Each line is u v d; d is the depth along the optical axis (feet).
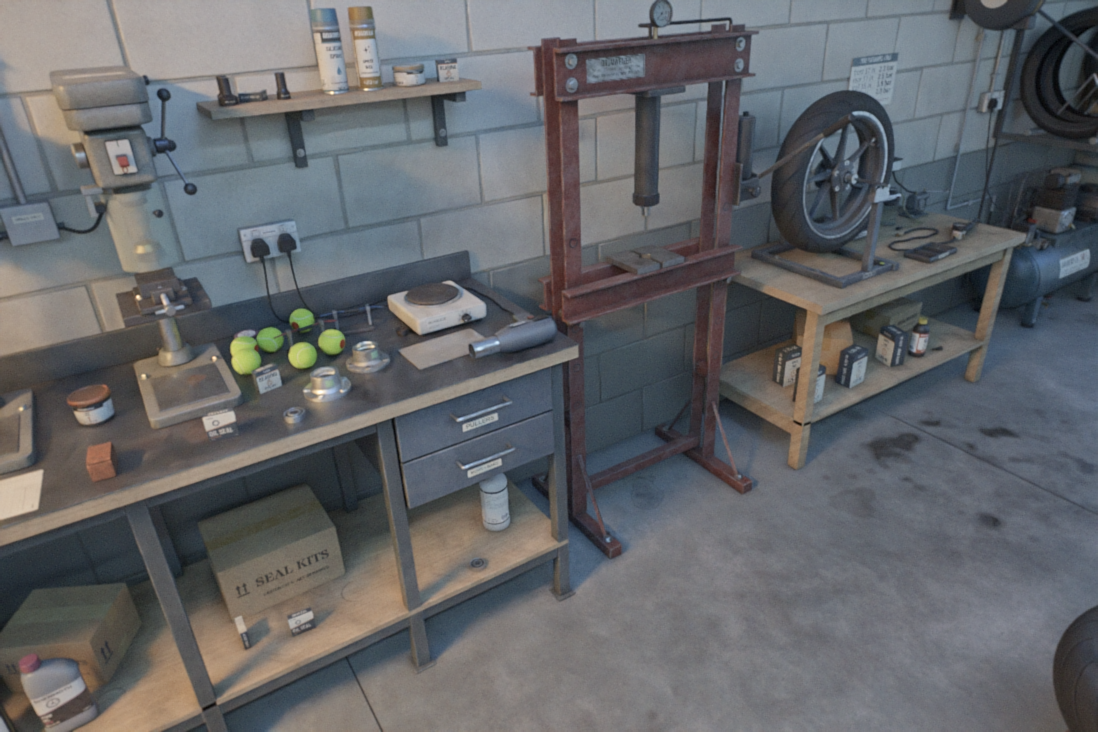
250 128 6.338
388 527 7.726
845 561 8.078
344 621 6.595
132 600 6.529
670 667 6.923
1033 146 13.412
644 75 6.905
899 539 8.356
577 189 7.017
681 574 7.997
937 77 11.166
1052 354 12.154
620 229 8.943
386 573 7.118
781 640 7.154
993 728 6.244
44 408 5.748
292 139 6.460
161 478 4.880
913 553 8.148
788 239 9.085
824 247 9.227
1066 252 12.838
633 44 6.608
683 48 7.032
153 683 6.074
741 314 10.743
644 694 6.673
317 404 5.642
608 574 8.039
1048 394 11.034
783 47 9.274
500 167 7.760
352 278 7.259
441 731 6.418
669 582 7.898
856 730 6.276
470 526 7.691
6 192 5.595
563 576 7.648
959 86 11.545
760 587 7.783
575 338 7.691
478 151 7.572
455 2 6.881
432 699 6.711
